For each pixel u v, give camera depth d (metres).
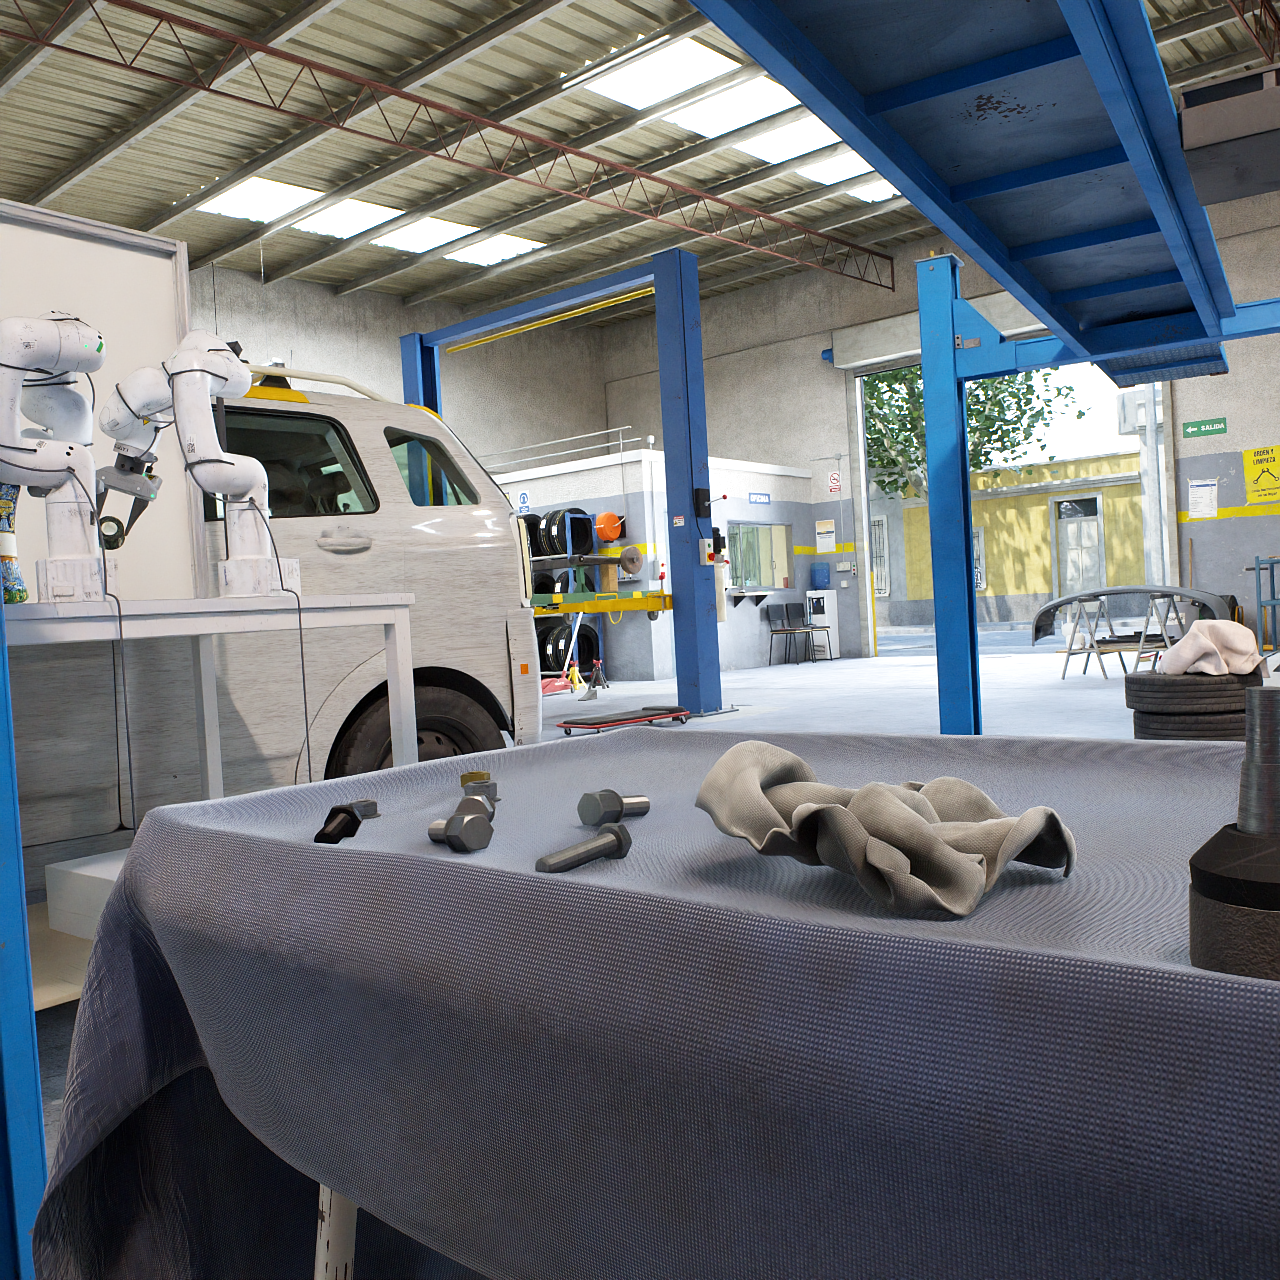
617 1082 0.387
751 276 15.209
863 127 2.237
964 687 4.575
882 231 13.968
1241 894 0.303
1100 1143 0.283
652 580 13.084
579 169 11.015
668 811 0.641
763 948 0.365
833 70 2.104
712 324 16.838
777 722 7.677
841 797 0.451
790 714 8.179
